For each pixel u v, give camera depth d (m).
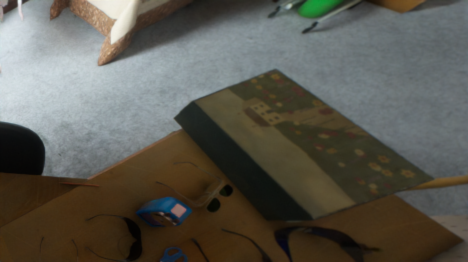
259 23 1.448
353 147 0.394
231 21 1.505
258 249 0.405
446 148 0.968
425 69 1.115
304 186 0.386
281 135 0.428
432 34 1.177
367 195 0.362
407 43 1.187
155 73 1.470
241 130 0.449
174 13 1.651
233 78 1.330
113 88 1.497
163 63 1.489
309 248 0.410
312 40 1.316
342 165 0.386
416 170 0.361
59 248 0.507
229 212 0.461
